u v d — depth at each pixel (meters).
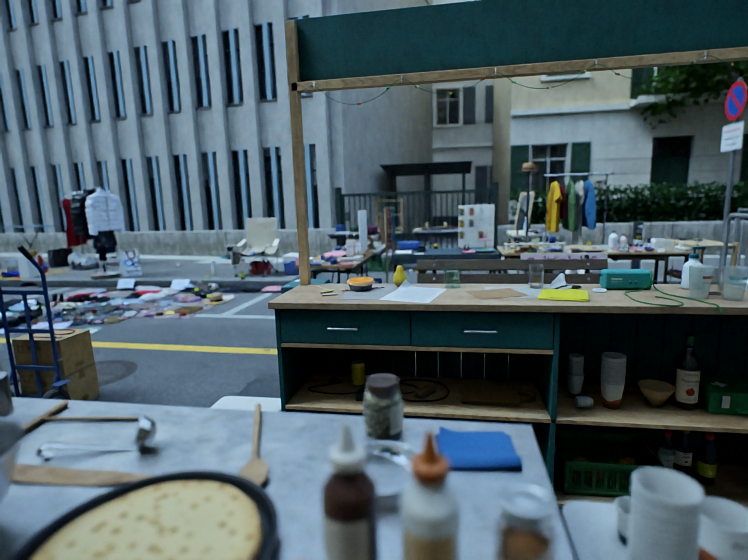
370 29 2.043
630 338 2.066
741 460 2.077
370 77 2.039
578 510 0.854
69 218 9.708
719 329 1.996
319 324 1.896
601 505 0.866
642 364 2.077
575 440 2.192
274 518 0.614
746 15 1.795
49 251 9.853
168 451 0.834
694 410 1.834
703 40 1.834
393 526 0.625
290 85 2.106
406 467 0.686
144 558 0.554
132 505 0.653
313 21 2.079
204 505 0.648
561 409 1.876
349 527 0.483
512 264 3.624
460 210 5.299
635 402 1.920
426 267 3.741
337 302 1.852
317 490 0.708
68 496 0.711
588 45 1.907
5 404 0.953
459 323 1.794
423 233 8.545
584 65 1.885
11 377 3.007
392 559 0.567
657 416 1.794
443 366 2.241
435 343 1.825
